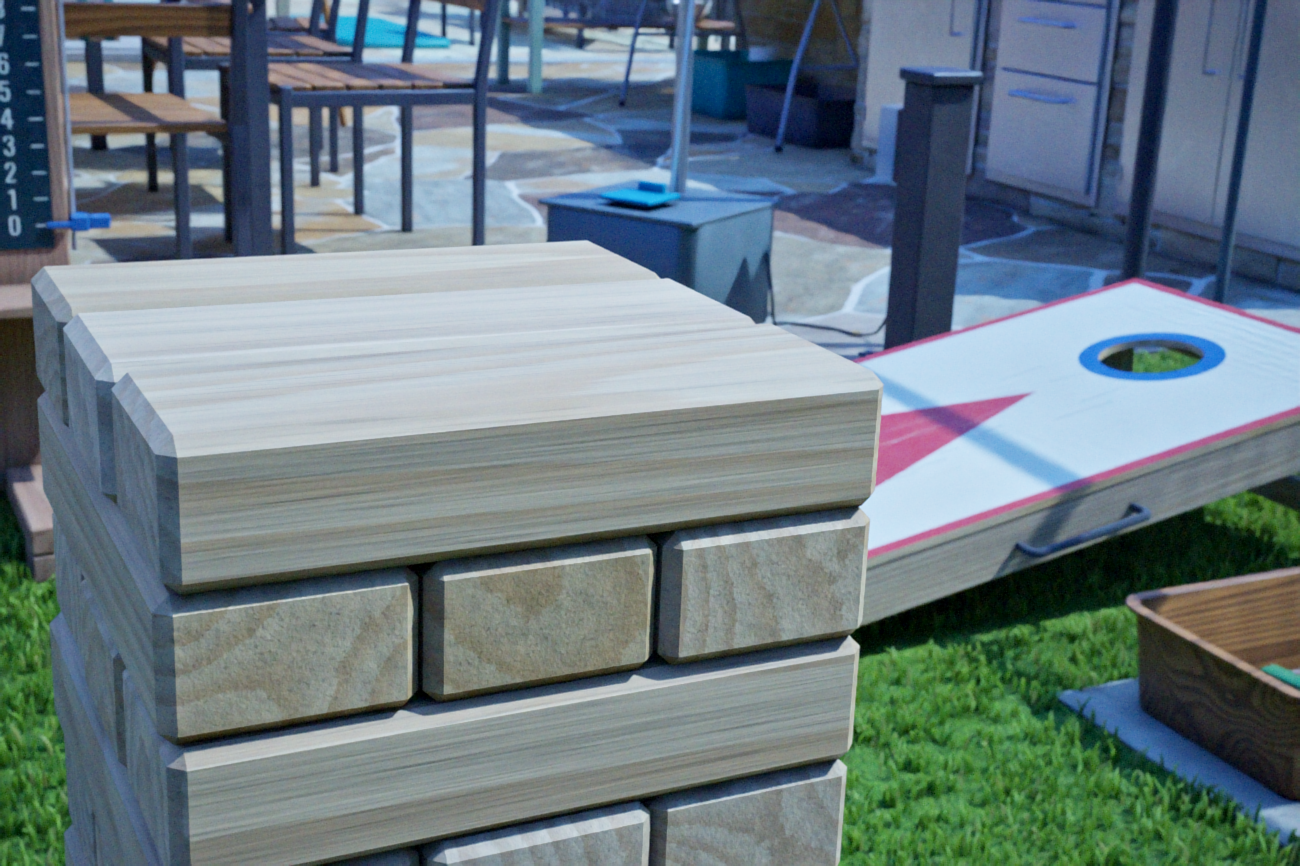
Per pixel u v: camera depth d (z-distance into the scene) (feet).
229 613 1.335
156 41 15.845
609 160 19.964
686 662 1.541
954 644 7.365
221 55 15.275
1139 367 11.930
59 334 1.644
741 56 25.307
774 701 1.582
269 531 1.325
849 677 1.613
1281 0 14.238
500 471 1.395
